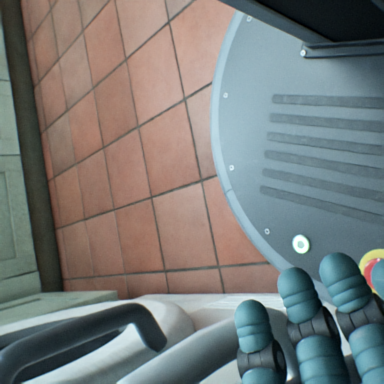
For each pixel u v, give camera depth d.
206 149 0.802
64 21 1.251
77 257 1.291
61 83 1.297
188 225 0.860
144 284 1.004
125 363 0.332
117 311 0.335
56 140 1.356
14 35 1.479
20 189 1.314
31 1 1.443
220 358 0.189
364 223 0.352
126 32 0.992
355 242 0.360
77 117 1.225
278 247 0.425
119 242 1.087
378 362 0.099
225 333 0.198
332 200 0.374
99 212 1.159
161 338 0.366
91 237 1.207
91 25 1.123
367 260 0.350
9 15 1.483
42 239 1.377
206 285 0.828
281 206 0.418
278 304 0.589
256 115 0.435
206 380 0.353
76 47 1.200
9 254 1.248
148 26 0.921
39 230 1.376
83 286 1.271
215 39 0.763
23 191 1.319
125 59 1.006
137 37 0.957
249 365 0.127
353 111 0.353
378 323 0.107
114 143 1.070
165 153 0.904
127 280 1.065
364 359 0.103
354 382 0.213
